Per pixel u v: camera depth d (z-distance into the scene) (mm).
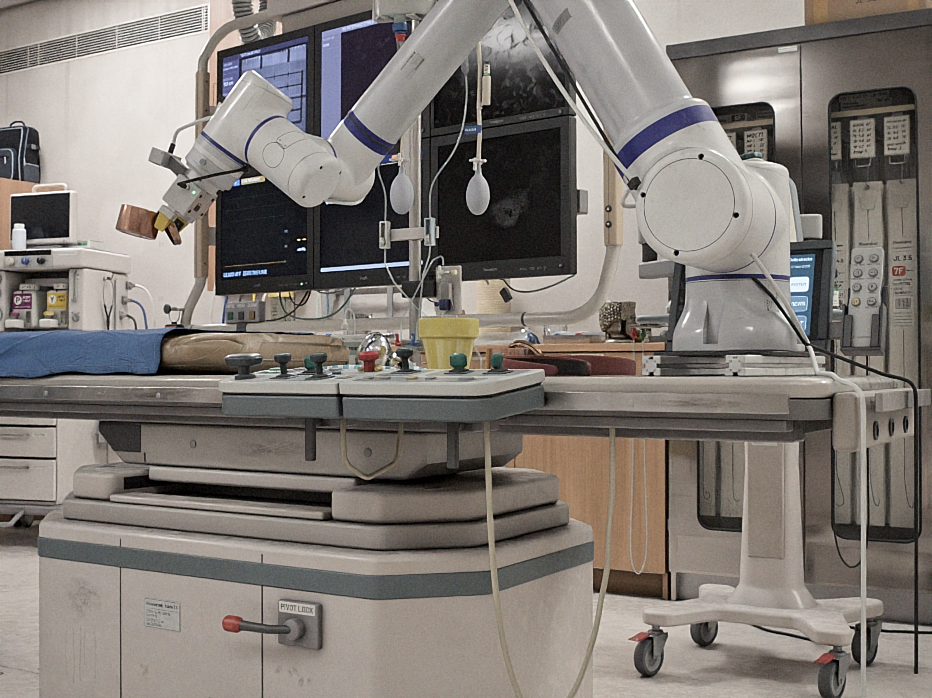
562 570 1998
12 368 2290
